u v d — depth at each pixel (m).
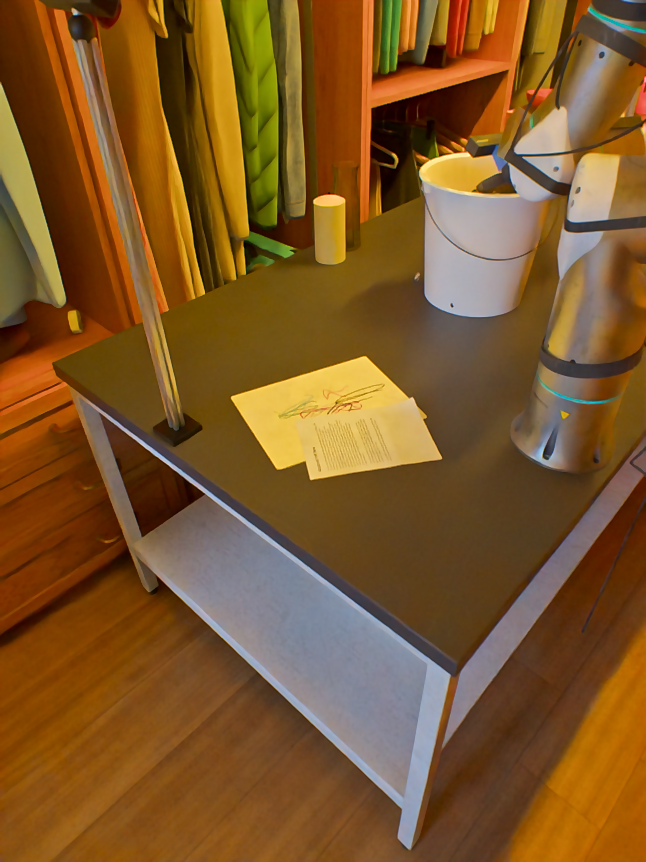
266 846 1.188
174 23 1.209
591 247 0.710
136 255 0.784
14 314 1.231
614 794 1.242
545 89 2.082
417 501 0.858
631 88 0.787
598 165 0.678
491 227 1.116
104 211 1.203
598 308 0.743
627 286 0.728
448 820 1.214
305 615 1.328
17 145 1.050
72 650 1.529
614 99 0.791
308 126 1.679
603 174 0.673
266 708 1.400
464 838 1.190
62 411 1.336
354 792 1.259
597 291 0.732
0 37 1.115
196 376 1.117
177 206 1.406
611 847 1.171
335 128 1.667
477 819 1.214
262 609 1.343
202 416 1.024
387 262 1.478
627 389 1.050
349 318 1.269
